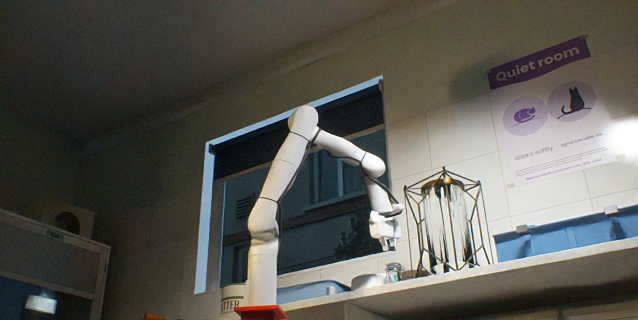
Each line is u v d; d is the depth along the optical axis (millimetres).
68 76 3717
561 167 2363
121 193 3943
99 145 4219
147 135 4028
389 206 2167
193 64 3625
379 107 3070
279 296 2367
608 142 2297
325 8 3208
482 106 2669
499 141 2558
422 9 3021
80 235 3687
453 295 2053
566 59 2526
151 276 3470
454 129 2705
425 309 2219
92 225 3777
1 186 3818
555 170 2372
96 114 4105
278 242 2023
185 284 3290
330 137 2198
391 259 2634
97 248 3541
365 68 3150
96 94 3893
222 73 3709
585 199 2267
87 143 4416
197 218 3438
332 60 3311
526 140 2488
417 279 1968
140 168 3930
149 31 3354
